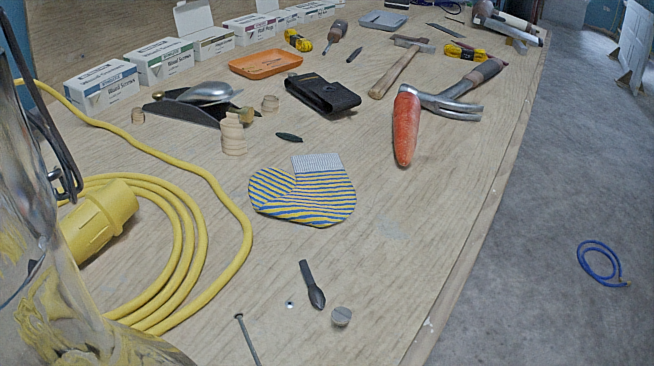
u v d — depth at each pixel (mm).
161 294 326
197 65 747
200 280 353
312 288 341
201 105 550
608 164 2215
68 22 587
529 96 731
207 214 423
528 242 1640
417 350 307
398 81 724
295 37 829
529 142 2335
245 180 472
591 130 2577
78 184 85
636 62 3431
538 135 2420
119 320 299
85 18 615
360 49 828
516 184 1976
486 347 1230
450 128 598
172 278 342
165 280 342
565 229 1712
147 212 418
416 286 362
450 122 613
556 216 1785
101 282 337
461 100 681
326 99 576
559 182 2015
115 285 337
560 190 1957
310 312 335
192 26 781
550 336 1249
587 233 1692
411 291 357
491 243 1631
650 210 1853
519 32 1074
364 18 1027
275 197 448
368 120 599
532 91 755
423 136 573
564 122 2623
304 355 301
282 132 545
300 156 512
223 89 540
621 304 1338
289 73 684
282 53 781
